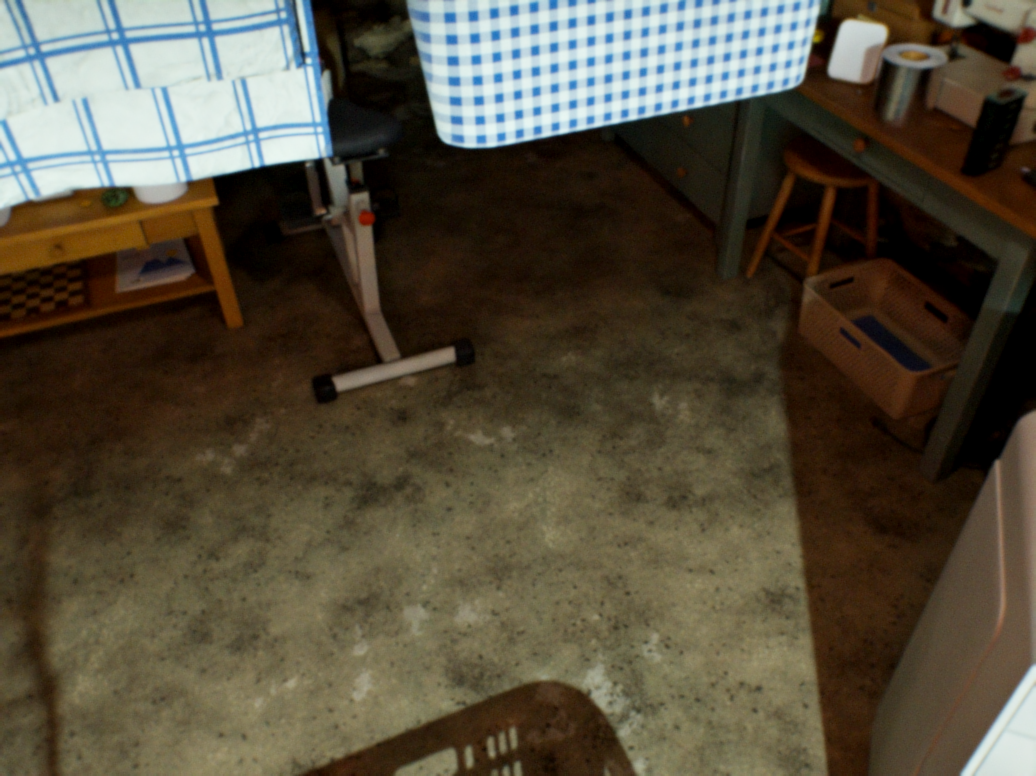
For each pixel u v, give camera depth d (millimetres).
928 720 1226
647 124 3209
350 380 2460
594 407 2420
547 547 2059
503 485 2211
